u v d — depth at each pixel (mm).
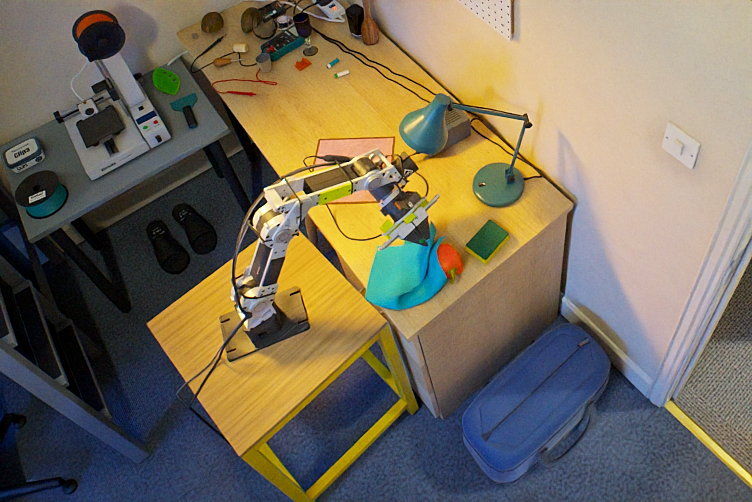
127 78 2062
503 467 1781
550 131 1792
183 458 1935
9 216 2168
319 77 2185
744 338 2280
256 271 1475
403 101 2111
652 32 1286
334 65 2229
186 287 2382
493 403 1883
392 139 1991
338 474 1829
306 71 2205
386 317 1726
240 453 1362
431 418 2069
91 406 1778
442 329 1674
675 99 1326
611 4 1342
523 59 1721
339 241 1728
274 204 1367
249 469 1925
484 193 1829
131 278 2397
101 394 1811
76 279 2378
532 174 1905
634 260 1774
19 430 1949
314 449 1982
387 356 1721
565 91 1636
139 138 2049
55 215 1882
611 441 2023
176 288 2377
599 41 1432
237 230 2576
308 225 2315
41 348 1651
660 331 1856
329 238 1734
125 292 2352
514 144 2007
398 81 2178
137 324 2262
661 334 1860
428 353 1693
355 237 1739
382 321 1610
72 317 2263
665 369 1918
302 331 1578
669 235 1580
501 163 1910
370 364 2071
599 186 1729
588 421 1998
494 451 1793
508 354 2166
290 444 1989
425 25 2098
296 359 1529
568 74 1589
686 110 1316
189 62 2489
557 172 1876
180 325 1578
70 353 1892
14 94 2051
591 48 1466
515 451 1791
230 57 2249
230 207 2656
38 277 2040
